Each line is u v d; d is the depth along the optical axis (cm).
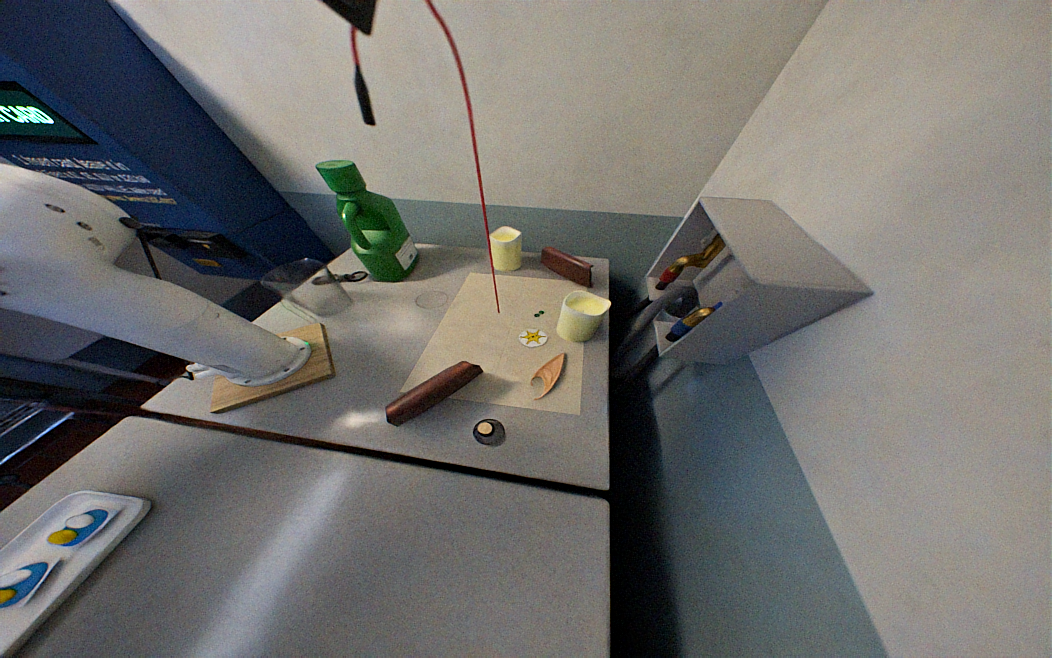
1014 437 12.7
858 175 22.5
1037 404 12.3
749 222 27.5
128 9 39.5
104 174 49.0
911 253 18.0
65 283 20.9
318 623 23.9
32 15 34.1
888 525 16.3
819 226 25.1
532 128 45.5
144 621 24.0
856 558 17.5
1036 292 13.0
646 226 59.5
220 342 32.0
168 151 47.6
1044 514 11.6
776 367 26.4
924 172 18.2
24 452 127.1
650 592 39.5
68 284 21.0
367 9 15.2
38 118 40.5
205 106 50.5
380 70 41.5
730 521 28.0
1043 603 11.3
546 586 25.6
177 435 35.7
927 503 15.0
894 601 15.4
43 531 28.0
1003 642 11.9
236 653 22.7
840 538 18.5
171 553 27.3
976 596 12.8
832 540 18.9
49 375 133.3
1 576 24.4
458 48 37.9
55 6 35.4
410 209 65.3
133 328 25.8
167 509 29.9
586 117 42.9
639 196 53.5
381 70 41.5
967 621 12.9
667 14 32.3
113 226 25.0
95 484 31.6
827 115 26.8
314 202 68.0
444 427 36.5
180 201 52.5
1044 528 11.6
